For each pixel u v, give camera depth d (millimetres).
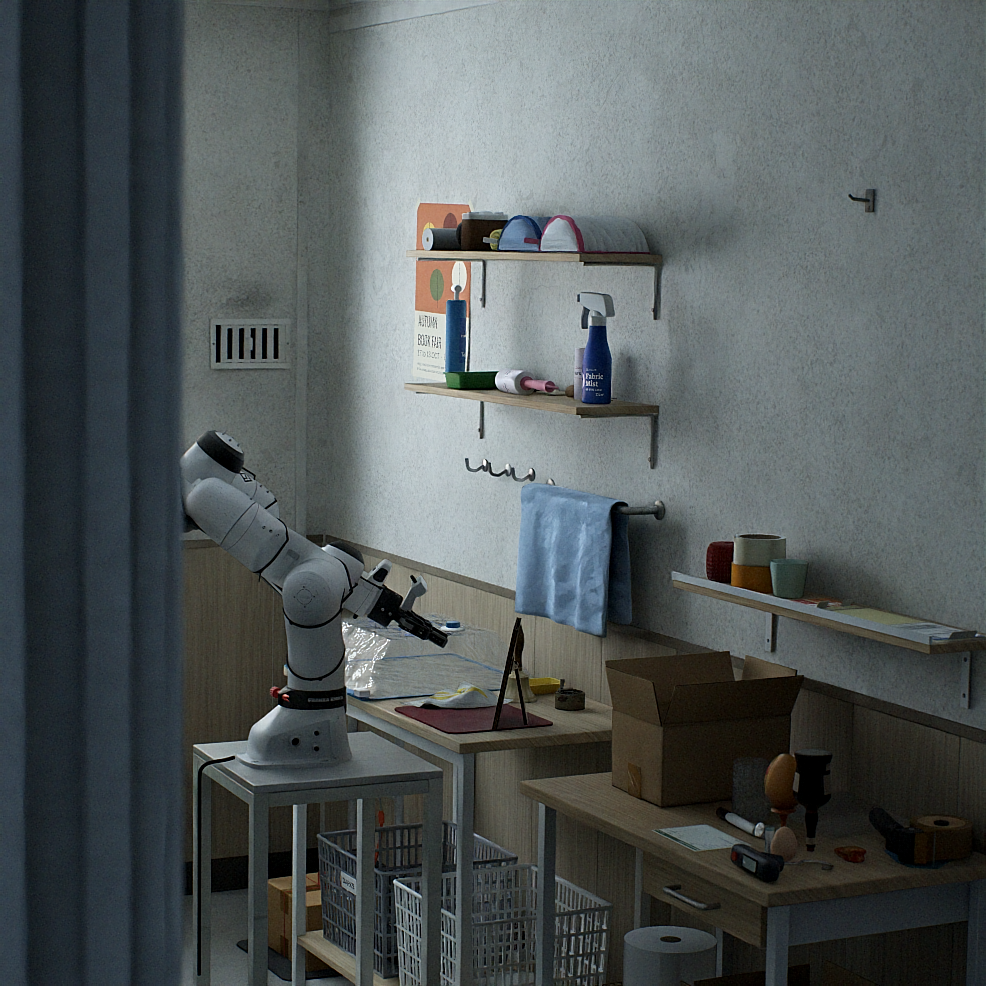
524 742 4591
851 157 4102
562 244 4656
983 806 3834
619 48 4805
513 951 4708
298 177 6132
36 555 1415
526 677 4952
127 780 1443
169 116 1430
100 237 1401
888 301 4021
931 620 3944
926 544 3949
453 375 5134
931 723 3943
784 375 4310
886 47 4001
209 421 6096
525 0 5163
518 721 4724
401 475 5831
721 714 4138
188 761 6162
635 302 4782
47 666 1425
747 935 3675
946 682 3913
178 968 1488
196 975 4689
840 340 4150
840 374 4153
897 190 3987
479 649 5469
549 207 5096
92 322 1404
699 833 3936
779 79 4292
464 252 5045
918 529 3967
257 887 4346
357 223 6020
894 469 4021
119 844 1445
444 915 4753
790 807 3881
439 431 5627
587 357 4713
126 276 1411
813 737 4262
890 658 4050
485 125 5356
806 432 4253
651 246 4718
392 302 5844
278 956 5659
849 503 4142
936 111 3886
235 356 6102
